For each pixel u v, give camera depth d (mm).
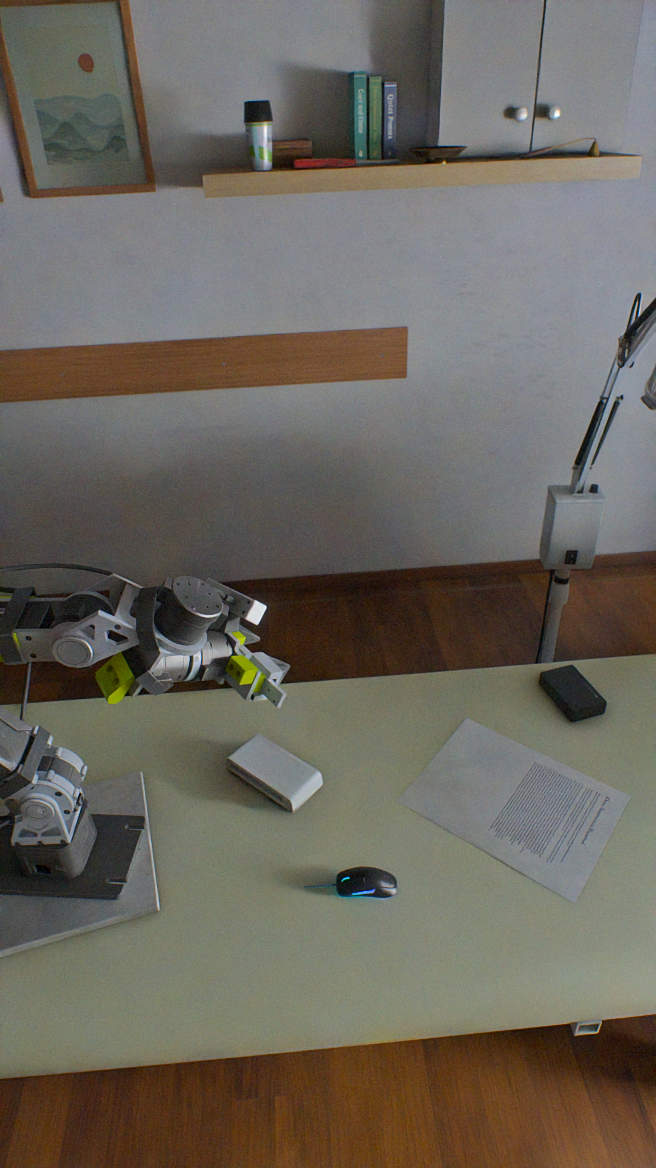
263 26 1780
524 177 1781
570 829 1023
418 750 1160
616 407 1258
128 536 2549
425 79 1868
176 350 2187
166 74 1820
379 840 1020
